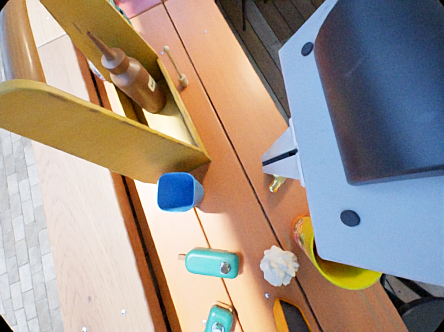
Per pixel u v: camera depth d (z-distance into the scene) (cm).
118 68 28.1
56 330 126.7
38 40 44.5
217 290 32.6
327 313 29.8
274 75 143.9
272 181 33.8
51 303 130.9
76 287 31.1
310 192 7.8
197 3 46.8
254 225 34.0
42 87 9.5
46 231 142.9
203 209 35.9
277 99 139.4
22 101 9.4
